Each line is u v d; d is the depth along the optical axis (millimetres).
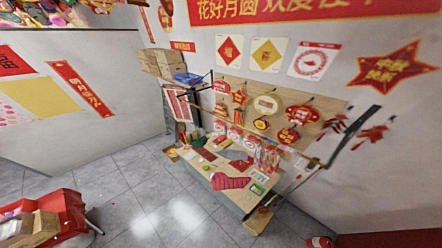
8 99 1565
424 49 538
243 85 1242
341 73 748
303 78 886
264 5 797
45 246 1124
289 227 1744
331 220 1565
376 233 1201
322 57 760
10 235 1000
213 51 1260
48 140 2017
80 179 2311
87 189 2164
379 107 722
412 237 945
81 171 2443
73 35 1600
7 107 1592
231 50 1123
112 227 1743
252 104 1306
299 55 827
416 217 928
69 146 2240
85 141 2354
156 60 1697
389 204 1000
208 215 1858
